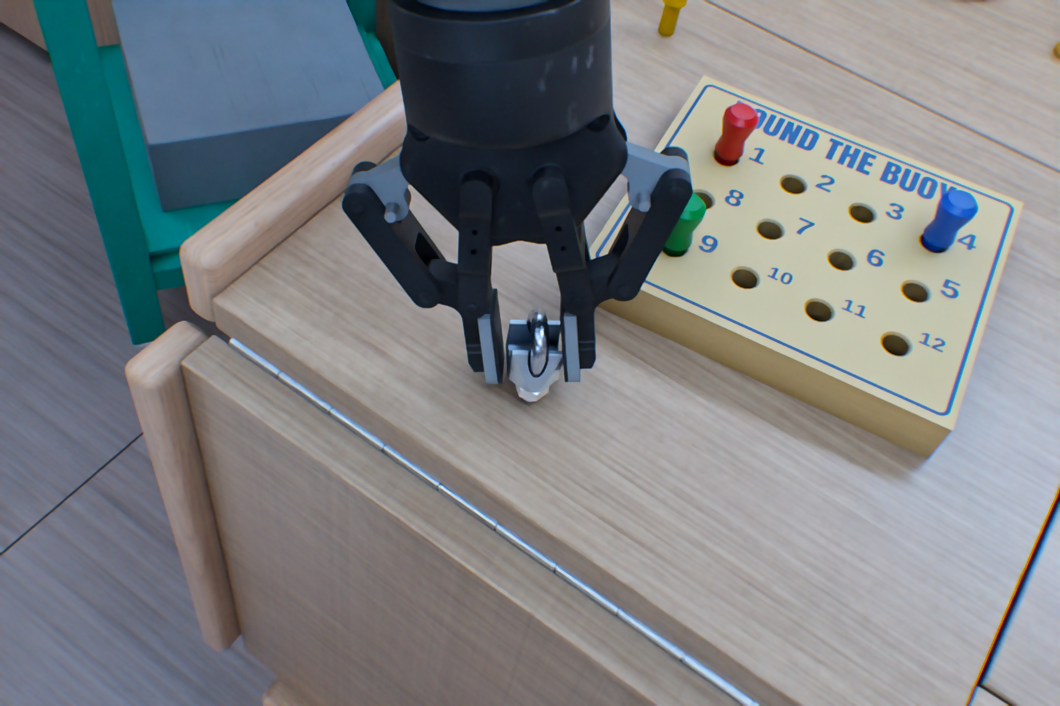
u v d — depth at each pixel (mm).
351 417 476
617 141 387
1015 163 605
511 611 447
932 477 471
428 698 587
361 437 477
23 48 1618
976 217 540
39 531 1162
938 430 461
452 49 340
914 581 439
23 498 1183
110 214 1049
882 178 550
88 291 1362
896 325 490
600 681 438
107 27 1436
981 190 552
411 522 455
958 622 430
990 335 525
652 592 422
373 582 524
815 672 410
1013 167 603
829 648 417
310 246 509
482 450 452
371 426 469
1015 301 541
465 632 493
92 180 1009
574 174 393
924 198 544
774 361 478
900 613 429
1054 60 669
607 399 476
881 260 514
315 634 639
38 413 1249
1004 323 531
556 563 447
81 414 1254
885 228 528
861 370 472
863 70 642
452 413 462
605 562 427
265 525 566
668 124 593
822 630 421
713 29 650
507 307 501
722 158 542
